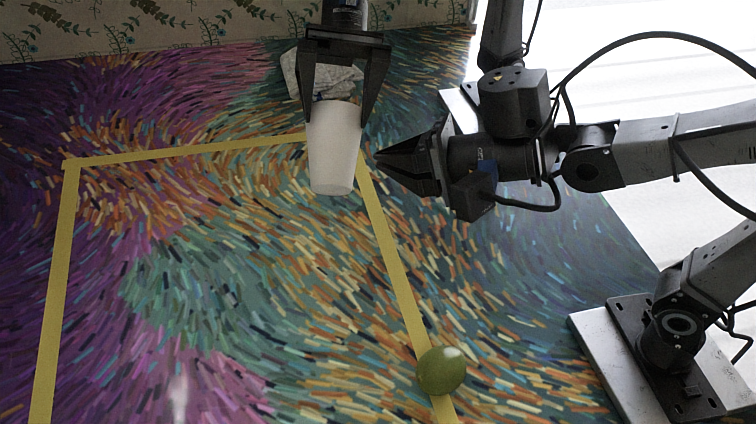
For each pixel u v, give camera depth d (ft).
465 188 2.010
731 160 1.814
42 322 2.662
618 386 2.502
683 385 2.498
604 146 1.995
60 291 2.783
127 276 2.863
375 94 2.556
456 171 2.286
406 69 4.279
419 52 4.454
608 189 2.093
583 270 3.020
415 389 2.513
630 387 2.502
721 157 1.822
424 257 3.033
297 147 3.605
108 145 3.539
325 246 3.055
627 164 1.986
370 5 4.491
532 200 3.368
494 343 2.691
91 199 3.217
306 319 2.736
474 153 2.251
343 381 2.524
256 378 2.516
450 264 3.008
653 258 6.686
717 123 1.833
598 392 2.542
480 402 2.485
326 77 3.963
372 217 3.216
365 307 2.798
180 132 3.656
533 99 2.026
